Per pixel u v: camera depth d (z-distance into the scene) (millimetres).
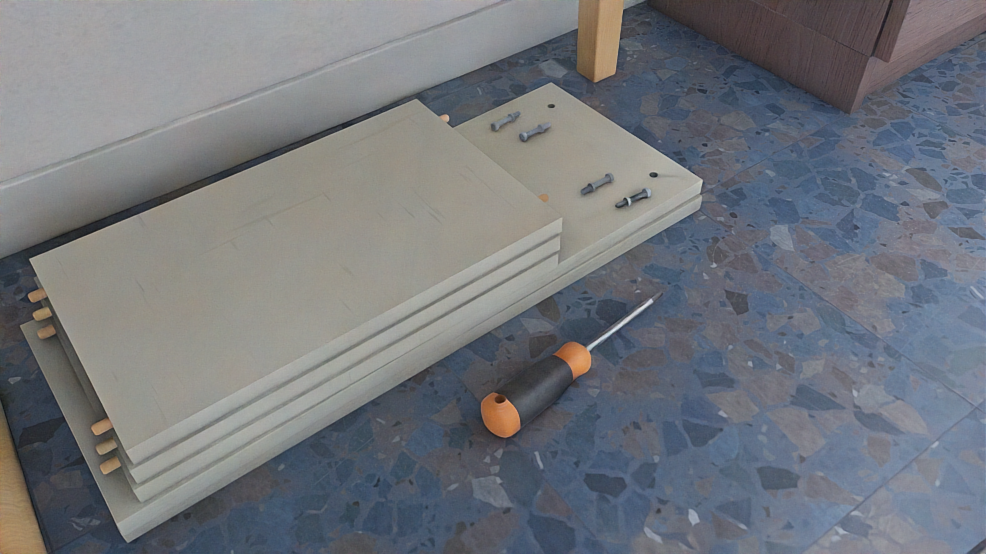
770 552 544
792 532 554
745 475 585
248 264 634
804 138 862
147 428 529
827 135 865
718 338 674
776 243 751
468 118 903
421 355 643
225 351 573
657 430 613
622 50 995
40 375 664
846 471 585
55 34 685
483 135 826
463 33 928
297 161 724
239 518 570
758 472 586
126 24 714
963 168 820
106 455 572
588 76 947
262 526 566
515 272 663
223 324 591
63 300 611
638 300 706
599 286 718
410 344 627
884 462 590
